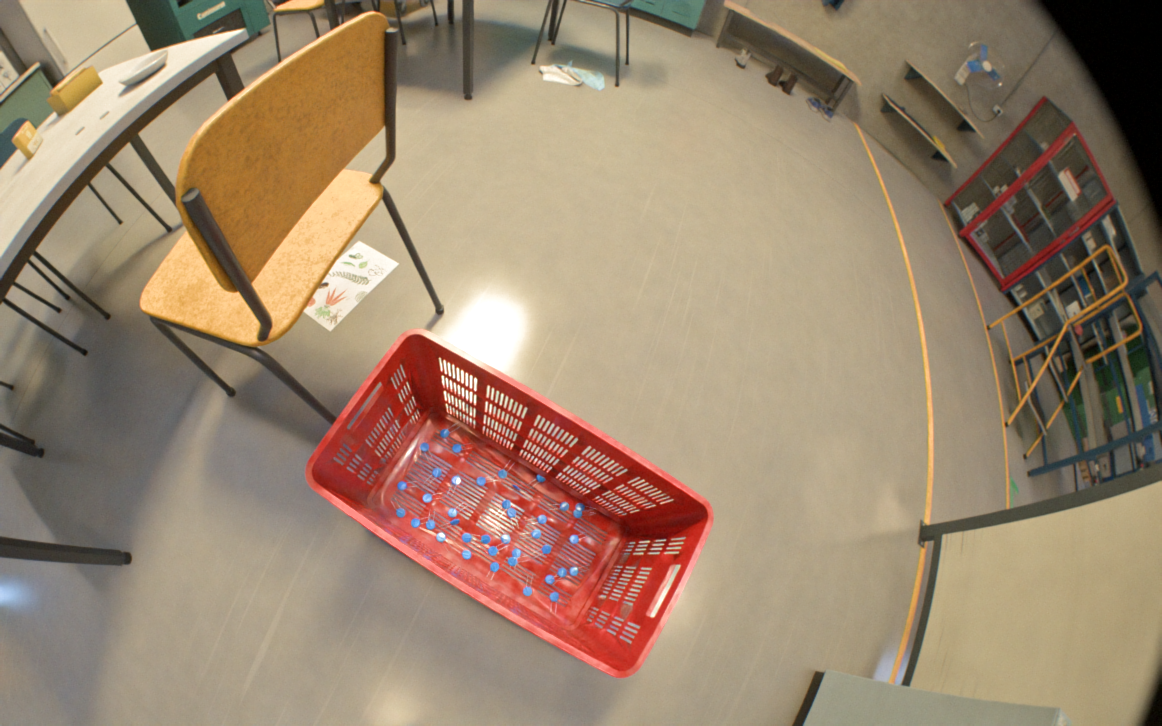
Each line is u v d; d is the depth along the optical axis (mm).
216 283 568
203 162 239
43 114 892
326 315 1063
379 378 645
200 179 248
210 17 1310
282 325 544
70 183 338
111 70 474
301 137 340
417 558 562
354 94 370
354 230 593
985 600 502
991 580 504
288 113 295
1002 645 370
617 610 710
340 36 272
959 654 523
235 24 1521
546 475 942
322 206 607
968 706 268
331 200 610
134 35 1004
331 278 1096
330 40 265
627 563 811
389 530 636
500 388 664
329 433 606
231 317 549
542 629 540
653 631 536
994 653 388
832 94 1650
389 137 508
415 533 906
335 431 607
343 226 592
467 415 900
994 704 206
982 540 591
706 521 579
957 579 653
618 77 1401
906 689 455
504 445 940
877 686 544
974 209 1276
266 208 360
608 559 904
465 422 957
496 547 910
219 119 224
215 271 338
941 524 806
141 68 391
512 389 640
